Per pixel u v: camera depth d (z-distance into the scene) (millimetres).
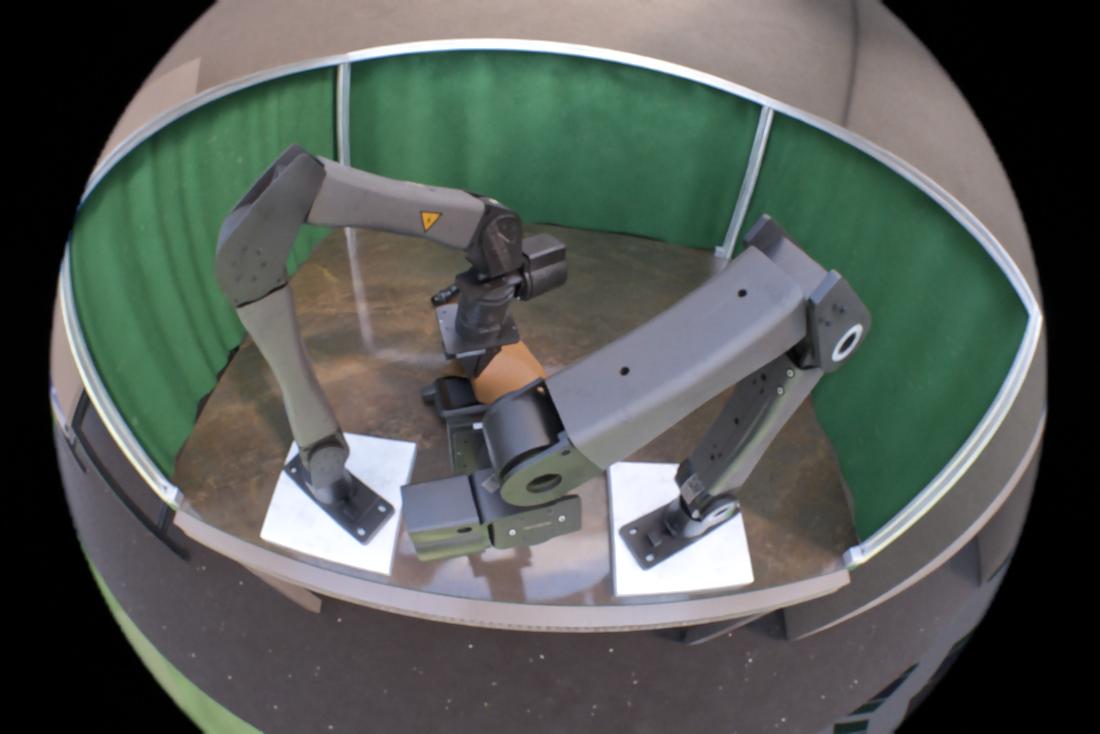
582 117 978
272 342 299
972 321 318
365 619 997
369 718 741
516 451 249
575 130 1010
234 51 627
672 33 794
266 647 804
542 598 469
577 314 901
